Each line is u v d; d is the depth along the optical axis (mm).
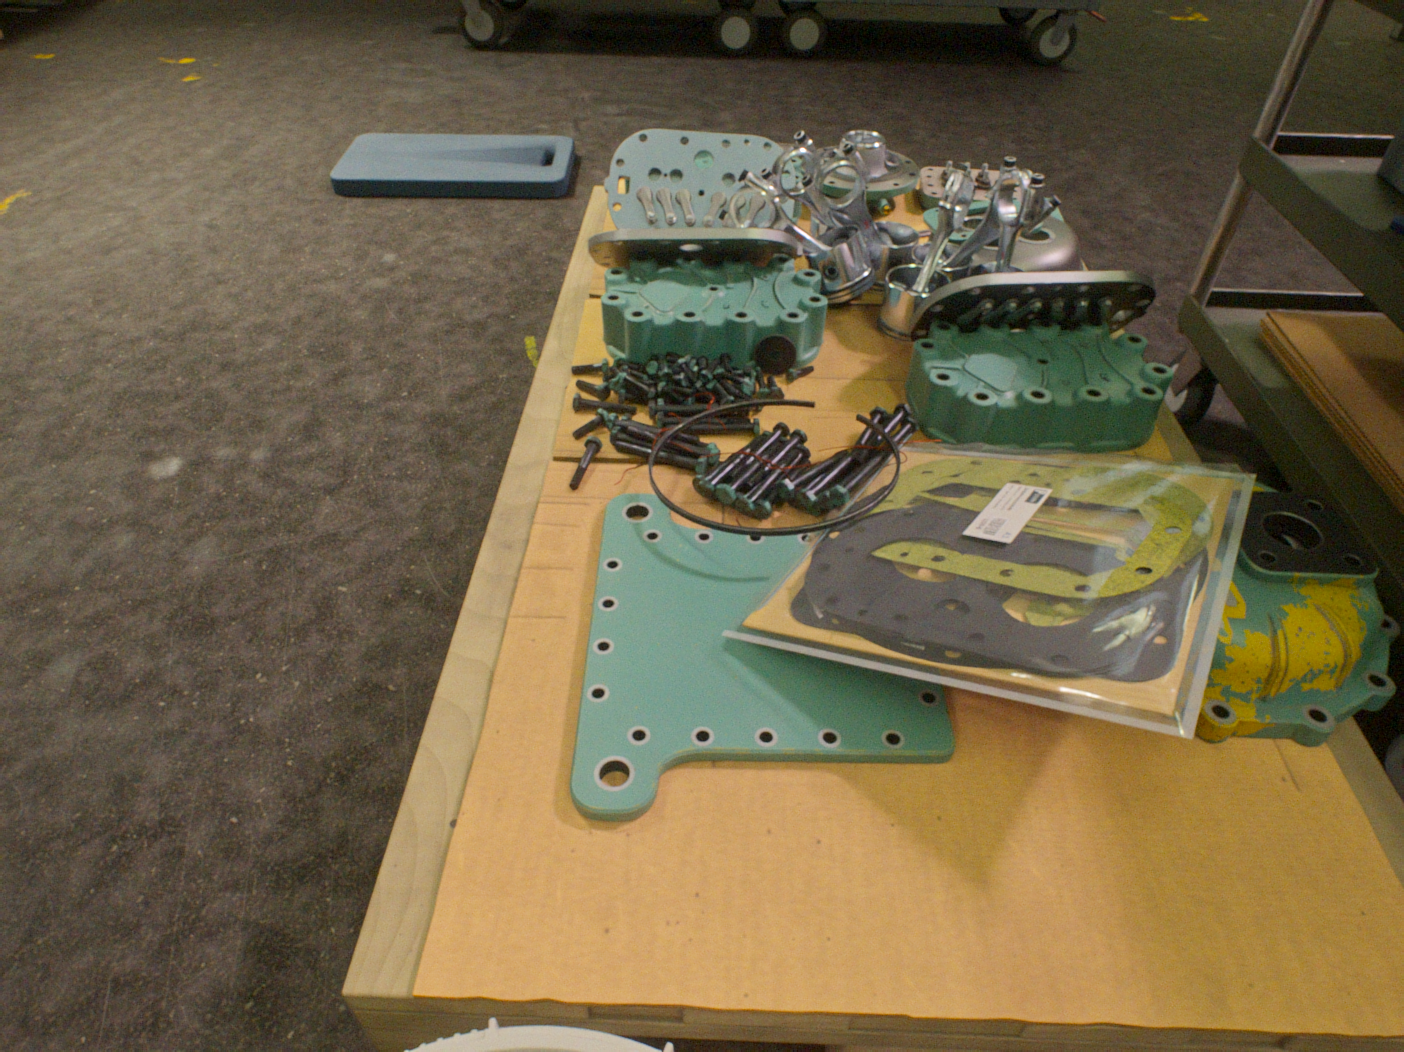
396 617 945
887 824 616
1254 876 594
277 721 847
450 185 1710
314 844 758
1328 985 544
